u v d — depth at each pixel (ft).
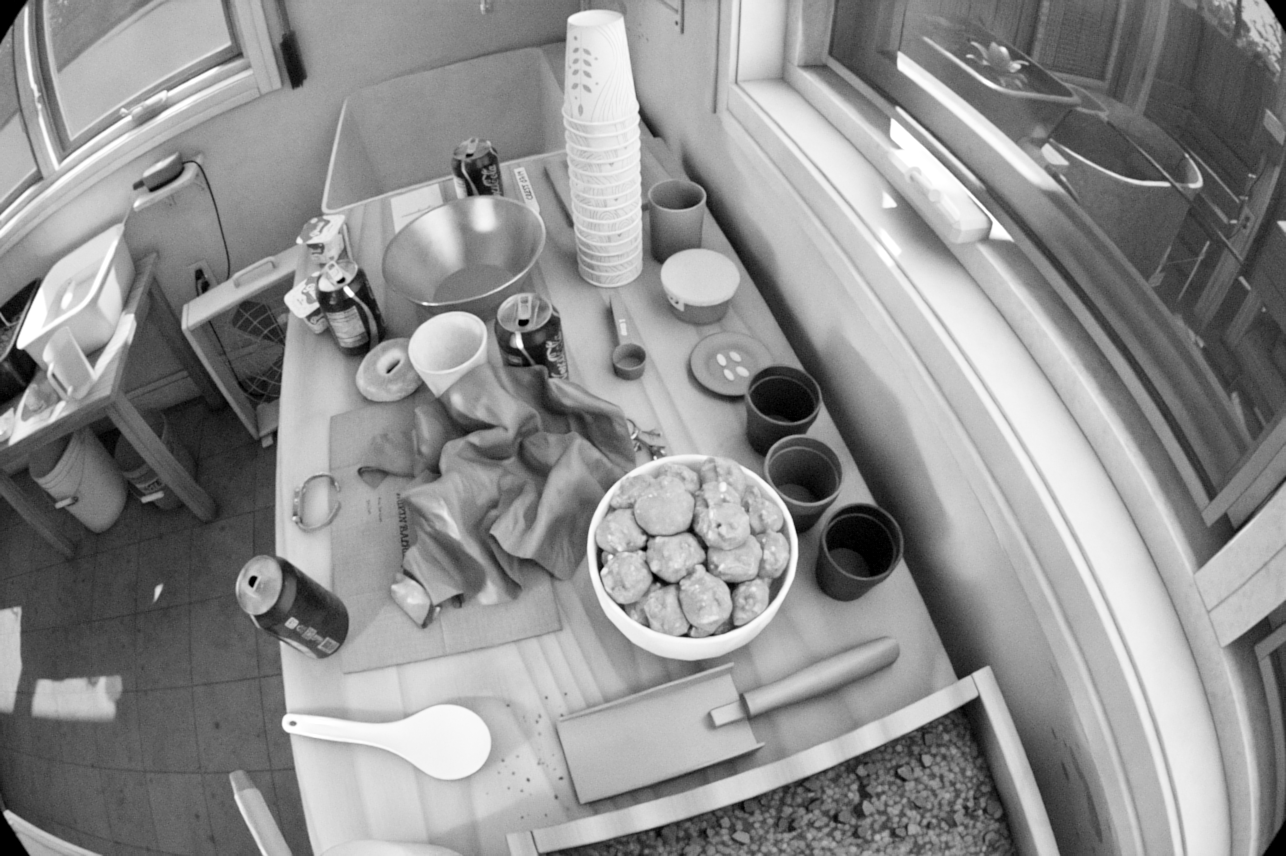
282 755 4.075
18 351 3.510
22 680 3.879
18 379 3.574
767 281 2.759
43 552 4.914
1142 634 1.070
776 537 1.616
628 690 1.721
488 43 4.539
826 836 1.241
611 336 2.469
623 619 1.566
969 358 1.535
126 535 5.148
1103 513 1.255
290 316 2.609
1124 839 0.928
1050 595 1.293
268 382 5.635
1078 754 1.239
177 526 5.243
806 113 2.246
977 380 1.508
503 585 1.837
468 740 1.599
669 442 2.192
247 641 4.625
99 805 3.340
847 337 2.188
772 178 2.274
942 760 1.320
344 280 2.359
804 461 1.991
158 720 4.066
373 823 1.459
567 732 1.620
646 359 2.311
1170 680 0.991
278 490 2.094
